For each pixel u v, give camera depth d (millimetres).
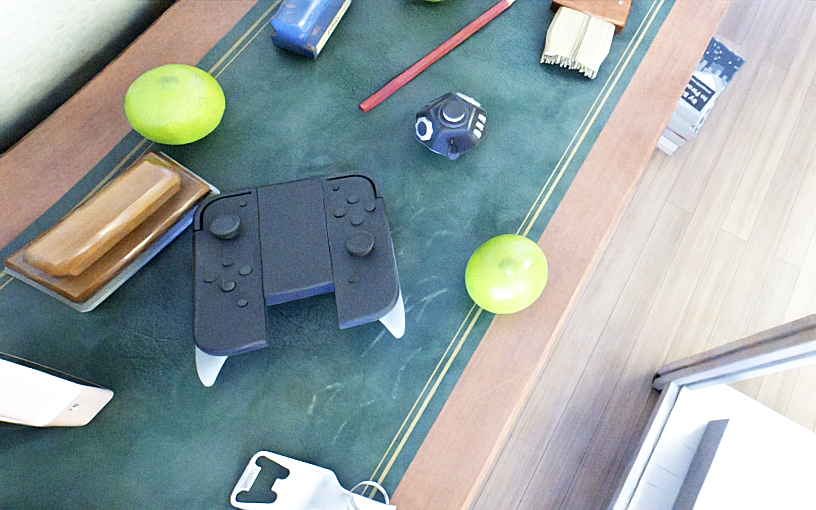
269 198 524
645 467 1256
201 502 464
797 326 948
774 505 1196
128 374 479
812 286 1650
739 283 1599
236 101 566
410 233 566
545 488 1326
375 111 596
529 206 602
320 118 580
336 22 607
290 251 502
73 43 546
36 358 471
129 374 479
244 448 480
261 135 562
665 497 1243
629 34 700
